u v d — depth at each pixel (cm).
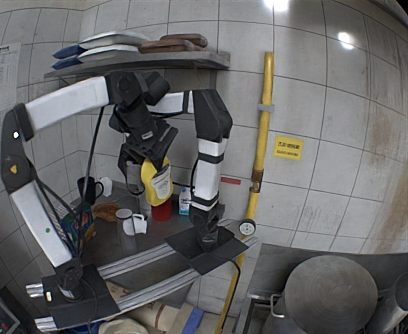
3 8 26.2
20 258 72.6
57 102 30.4
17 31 46.7
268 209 90.1
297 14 57.6
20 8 38.6
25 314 48.5
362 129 65.3
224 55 72.5
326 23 54.6
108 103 37.7
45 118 29.6
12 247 68.2
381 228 73.8
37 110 27.8
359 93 60.9
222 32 69.9
